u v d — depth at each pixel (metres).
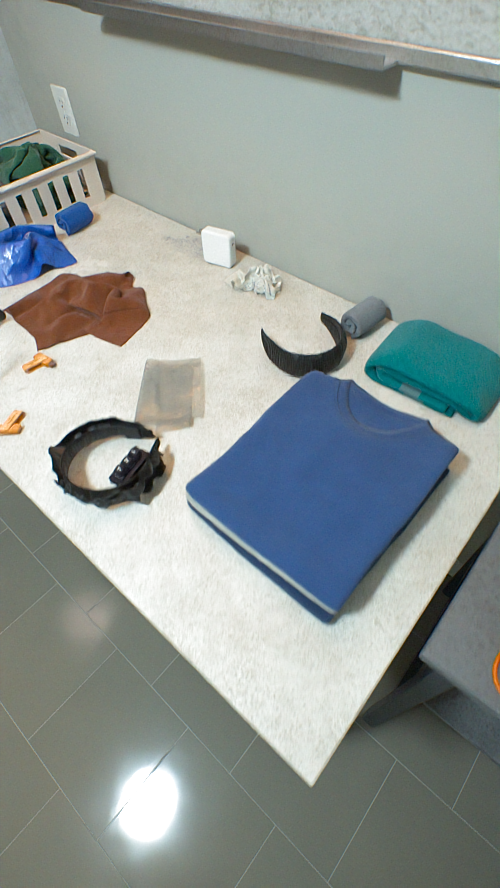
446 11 0.590
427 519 0.681
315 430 0.715
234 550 0.660
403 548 0.654
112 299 0.966
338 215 0.899
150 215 1.264
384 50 0.659
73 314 0.973
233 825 1.087
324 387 0.774
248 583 0.630
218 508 0.629
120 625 1.374
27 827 1.096
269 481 0.660
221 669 0.565
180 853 1.060
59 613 1.401
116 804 1.117
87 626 1.375
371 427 0.724
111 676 1.290
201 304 1.014
